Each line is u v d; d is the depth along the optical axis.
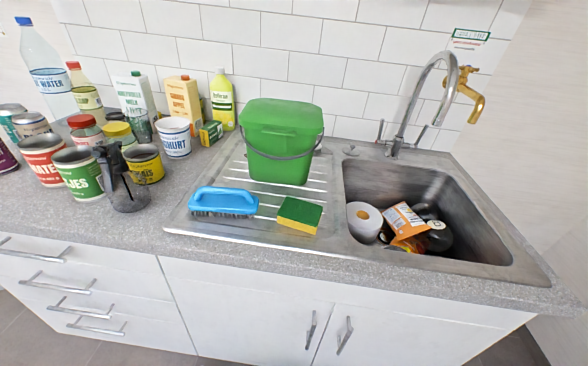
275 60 0.810
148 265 0.585
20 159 0.648
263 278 0.563
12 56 0.910
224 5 0.735
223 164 0.723
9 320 1.105
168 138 0.670
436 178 0.829
